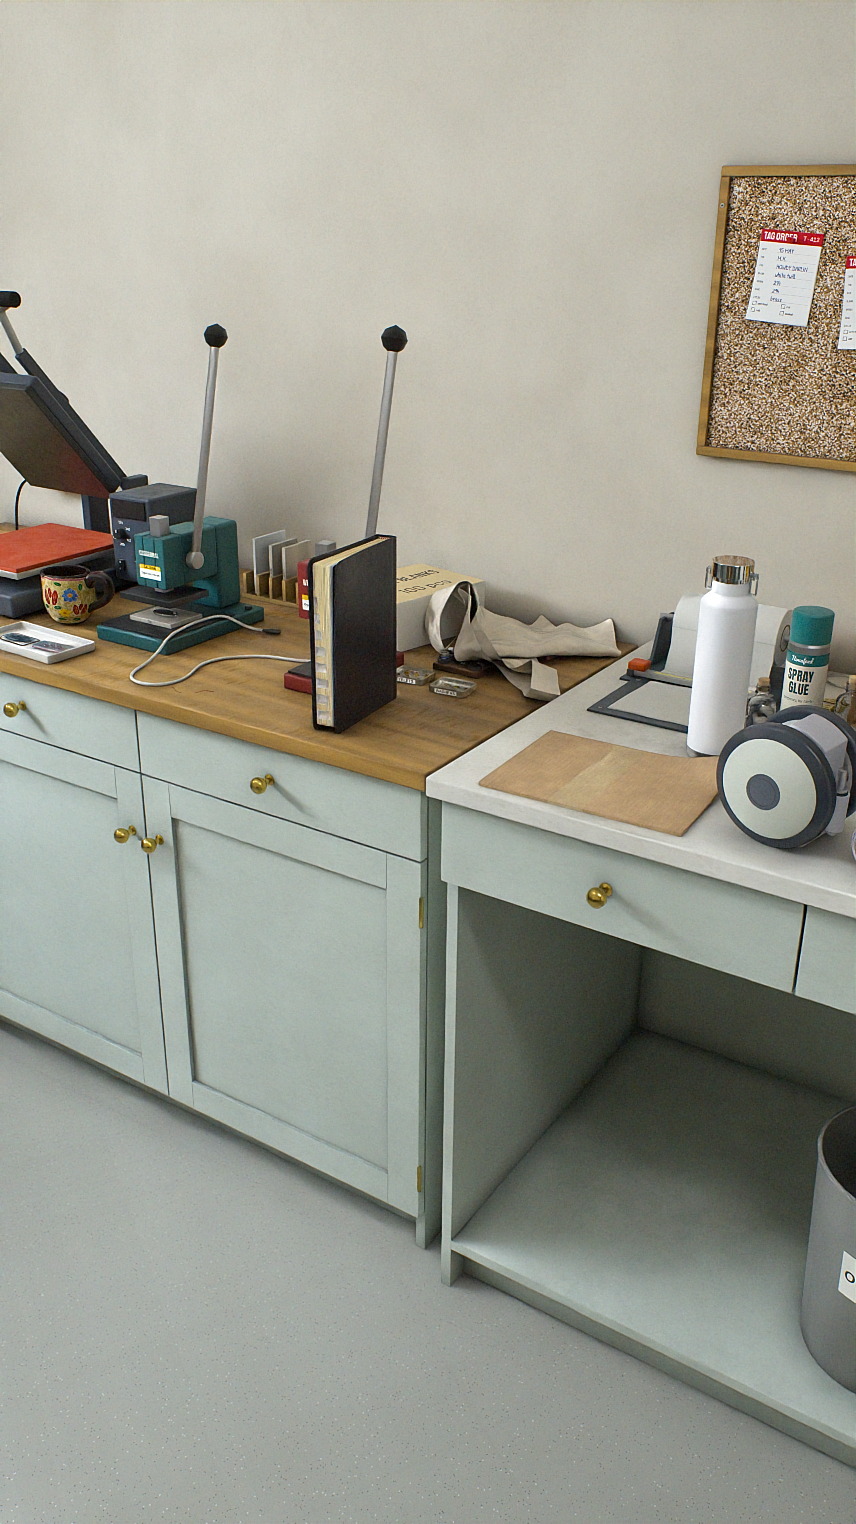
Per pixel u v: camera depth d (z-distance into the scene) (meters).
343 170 2.274
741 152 1.895
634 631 2.253
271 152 2.345
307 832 1.902
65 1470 1.721
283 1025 2.092
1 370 2.395
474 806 1.632
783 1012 2.325
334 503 2.528
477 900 1.797
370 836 1.833
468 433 2.308
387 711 1.936
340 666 1.812
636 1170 2.135
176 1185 2.228
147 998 2.263
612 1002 2.369
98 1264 2.059
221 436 2.633
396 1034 1.938
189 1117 2.397
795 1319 1.849
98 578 2.282
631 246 2.032
